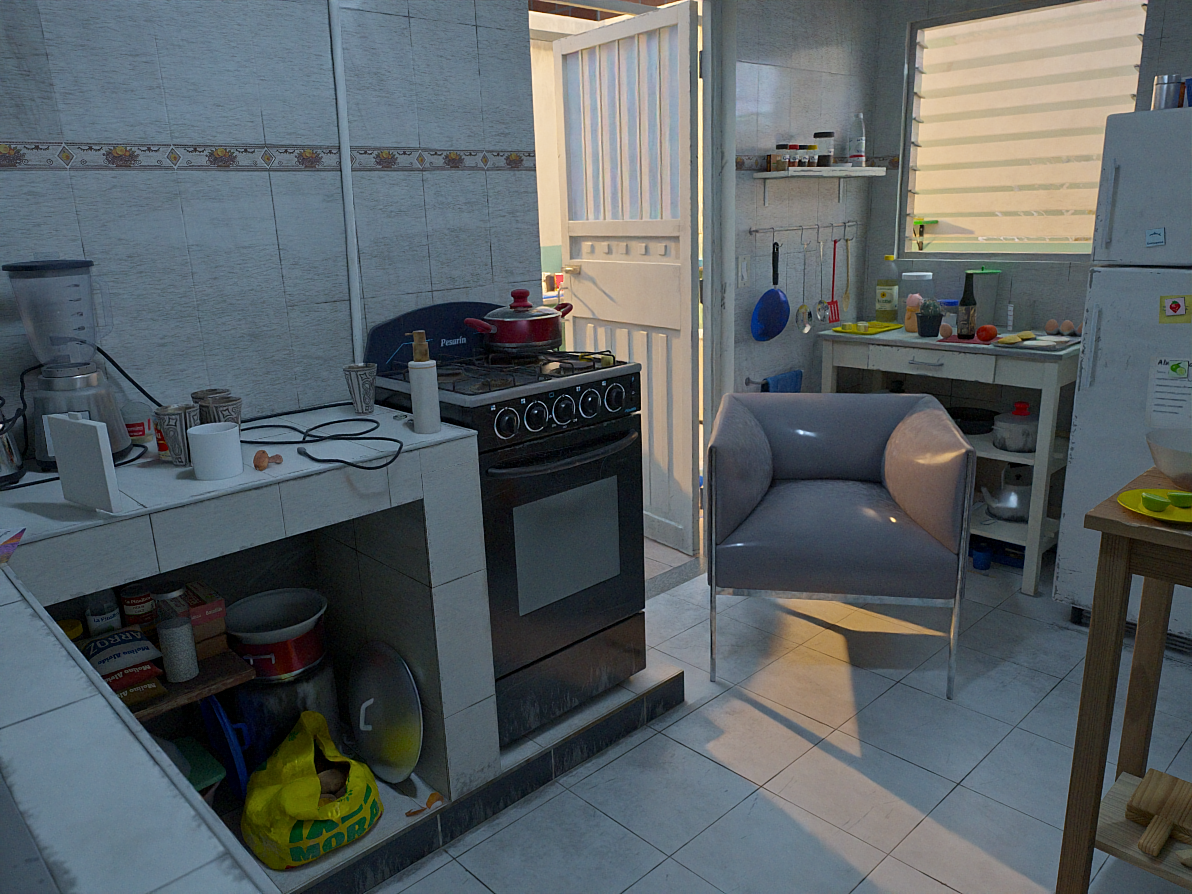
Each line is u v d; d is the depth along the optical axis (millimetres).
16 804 693
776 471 2897
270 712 1961
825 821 1986
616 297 3569
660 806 2056
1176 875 1582
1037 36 4251
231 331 1964
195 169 1854
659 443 3551
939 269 3521
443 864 1899
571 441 2064
